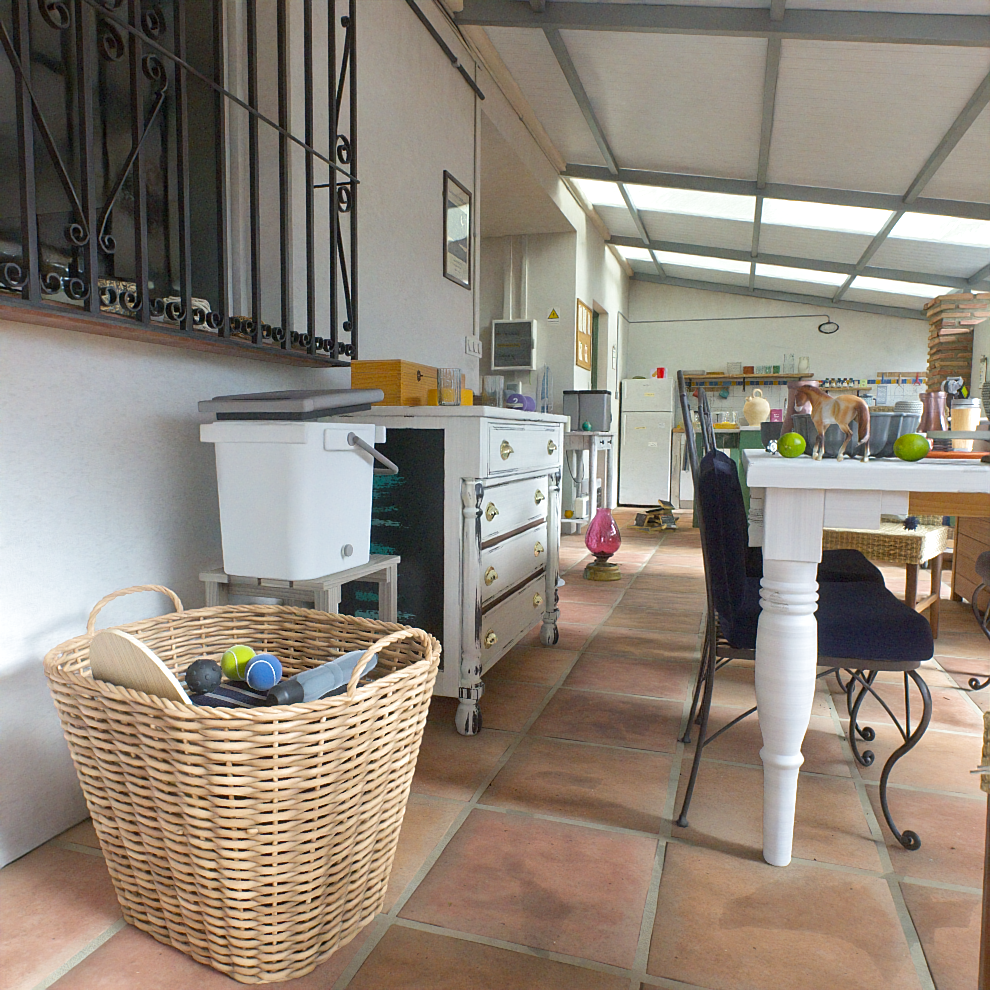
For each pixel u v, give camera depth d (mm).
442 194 3343
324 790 1053
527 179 4851
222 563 1993
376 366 2171
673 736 2059
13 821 1433
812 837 1547
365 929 1247
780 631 1379
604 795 1719
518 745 1991
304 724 1012
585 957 1185
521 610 2576
